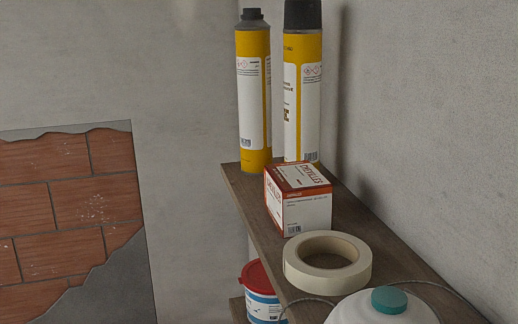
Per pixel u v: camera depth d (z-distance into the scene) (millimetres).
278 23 1134
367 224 702
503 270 466
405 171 630
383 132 678
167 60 1578
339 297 542
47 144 1590
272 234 683
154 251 1814
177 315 1941
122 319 1886
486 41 454
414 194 614
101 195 1697
